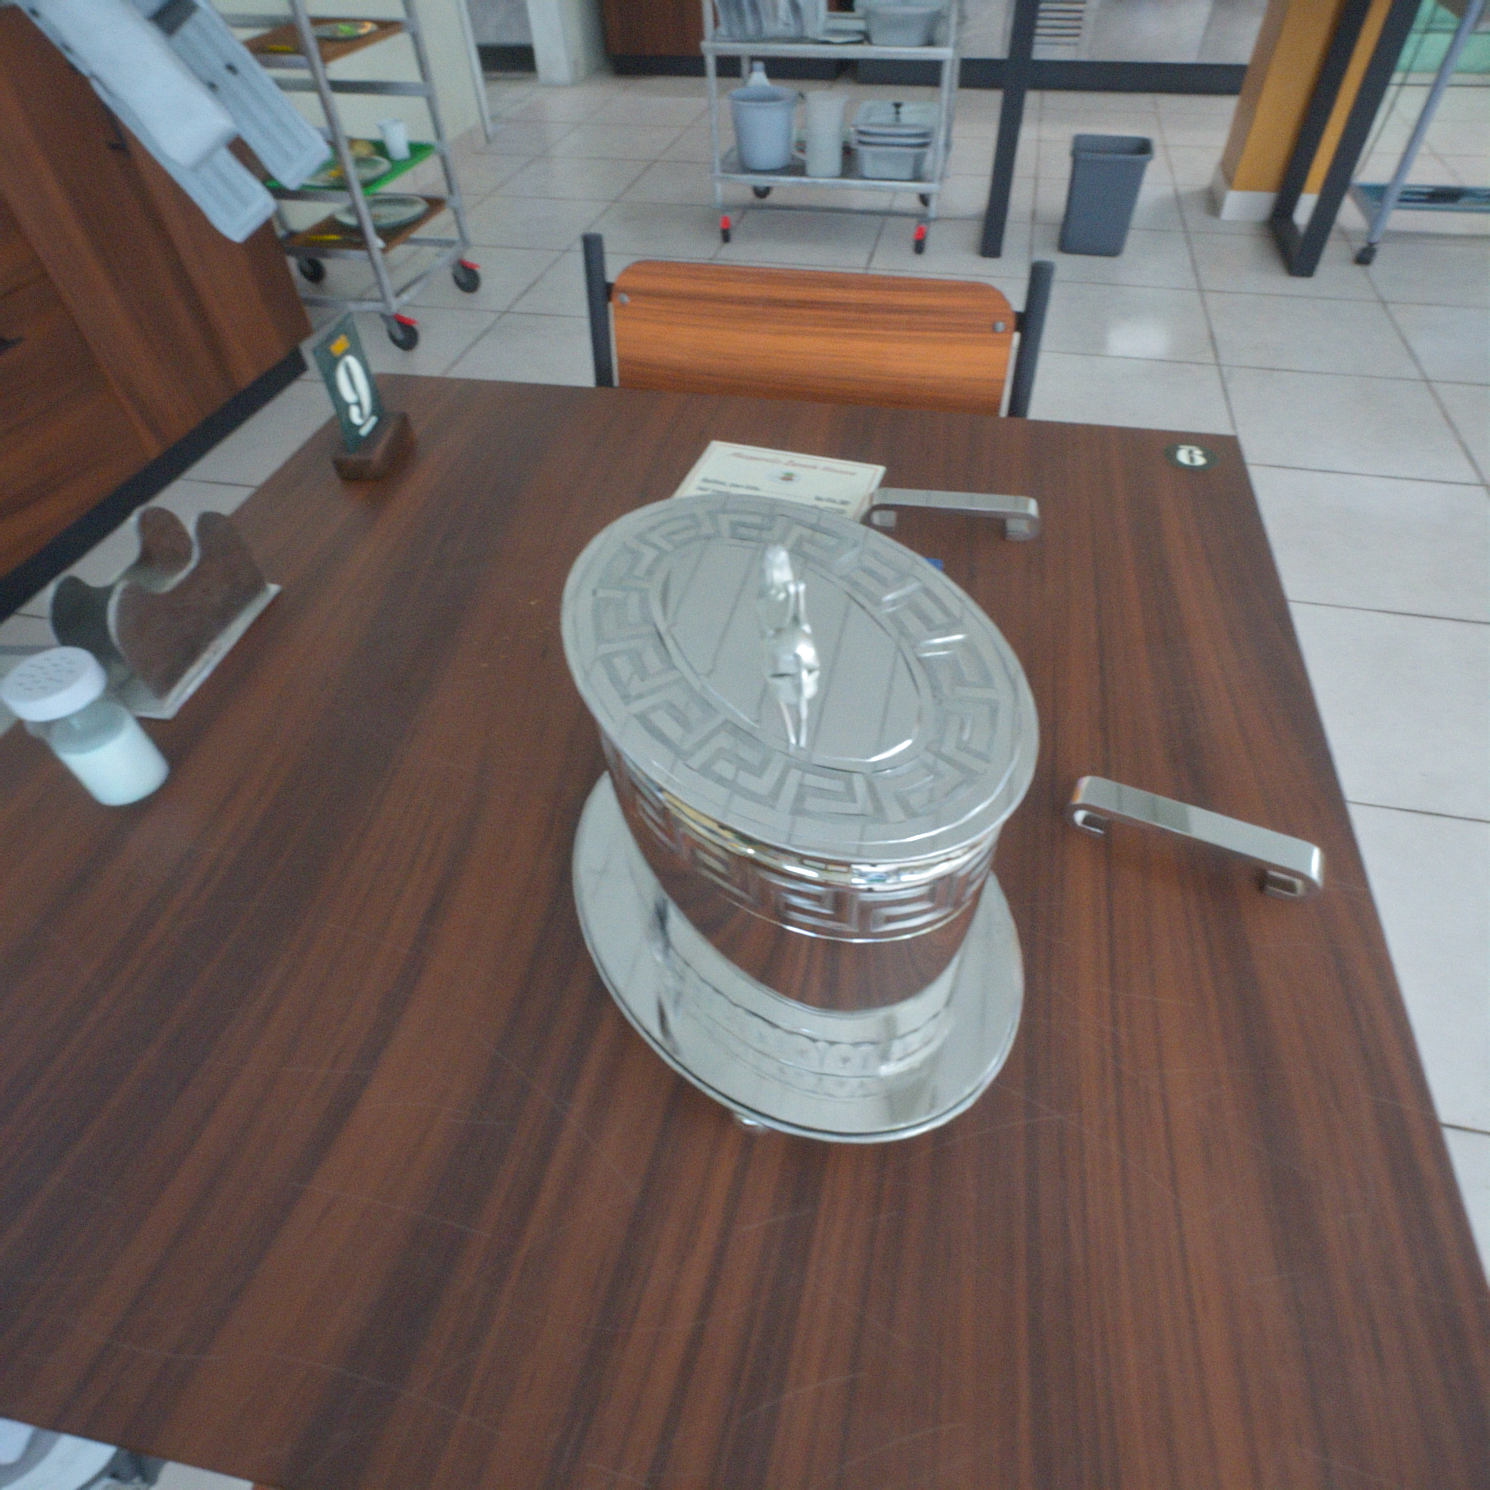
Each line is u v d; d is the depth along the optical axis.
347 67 3.164
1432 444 2.203
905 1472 0.319
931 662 0.321
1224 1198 0.376
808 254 3.099
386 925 0.472
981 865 0.304
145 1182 0.389
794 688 0.314
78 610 0.556
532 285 2.966
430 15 3.563
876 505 0.679
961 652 0.324
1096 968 0.448
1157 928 0.462
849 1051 0.368
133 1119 0.407
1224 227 3.204
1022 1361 0.340
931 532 0.696
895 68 4.587
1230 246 3.084
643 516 0.385
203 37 0.292
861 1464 0.320
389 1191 0.384
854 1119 0.369
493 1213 0.378
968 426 0.803
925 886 0.287
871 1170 0.387
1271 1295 0.353
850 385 0.910
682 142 4.027
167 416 2.086
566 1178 0.387
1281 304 2.761
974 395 0.890
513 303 2.871
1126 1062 0.416
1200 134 3.963
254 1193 0.385
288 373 2.513
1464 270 2.907
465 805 0.525
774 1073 0.382
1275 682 0.580
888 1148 0.393
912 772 0.287
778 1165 0.389
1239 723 0.557
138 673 0.554
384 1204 0.381
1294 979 0.442
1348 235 3.131
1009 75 2.679
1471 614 1.777
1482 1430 0.324
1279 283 2.867
